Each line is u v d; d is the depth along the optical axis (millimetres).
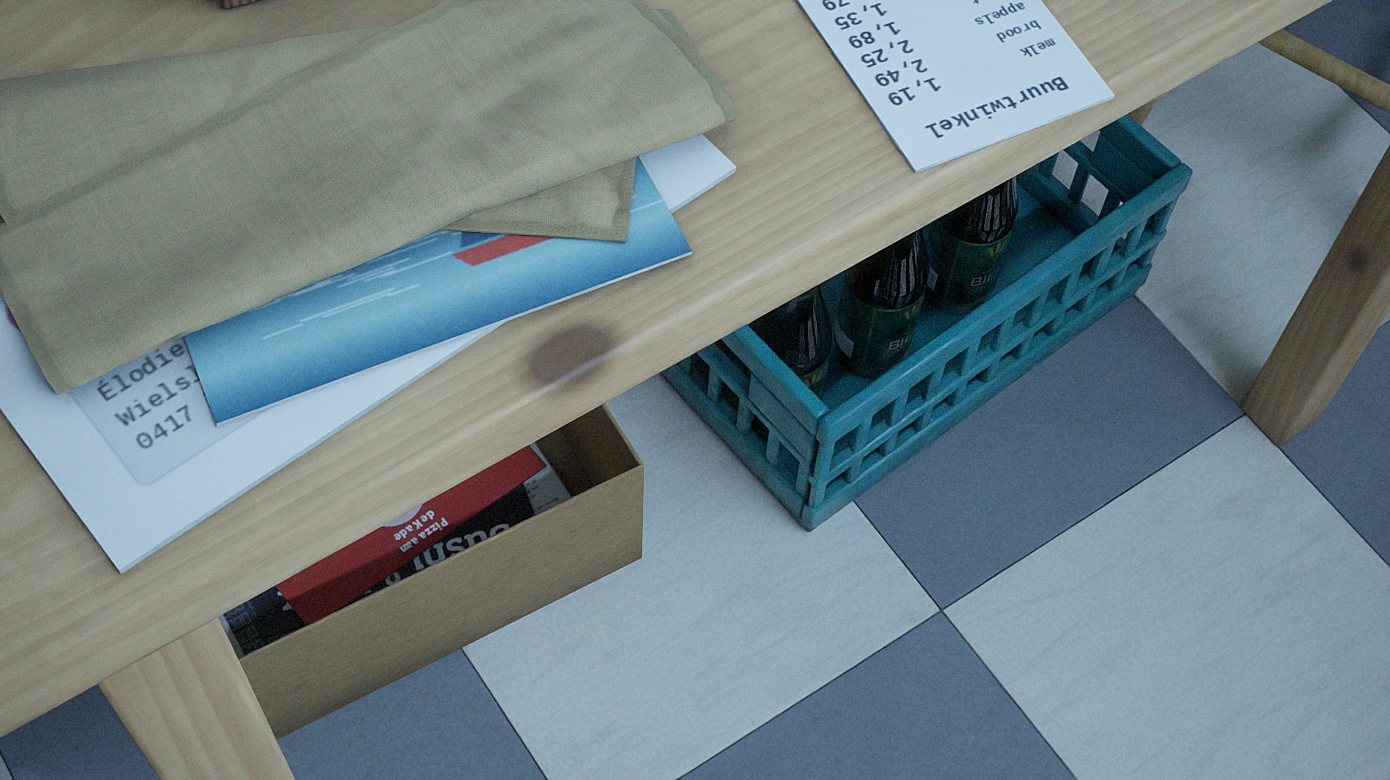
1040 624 1300
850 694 1268
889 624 1296
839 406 1203
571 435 1342
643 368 543
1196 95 1566
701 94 558
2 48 579
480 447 520
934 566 1322
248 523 494
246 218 535
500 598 1243
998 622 1300
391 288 531
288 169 544
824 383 1323
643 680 1268
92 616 478
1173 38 599
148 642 492
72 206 539
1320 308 1257
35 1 590
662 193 554
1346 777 1248
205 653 620
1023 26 597
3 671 469
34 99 548
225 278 518
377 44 564
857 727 1255
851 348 1359
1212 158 1530
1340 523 1352
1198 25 602
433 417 513
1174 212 1499
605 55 563
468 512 1313
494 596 1235
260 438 505
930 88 581
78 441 502
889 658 1283
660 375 1398
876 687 1271
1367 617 1312
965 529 1338
